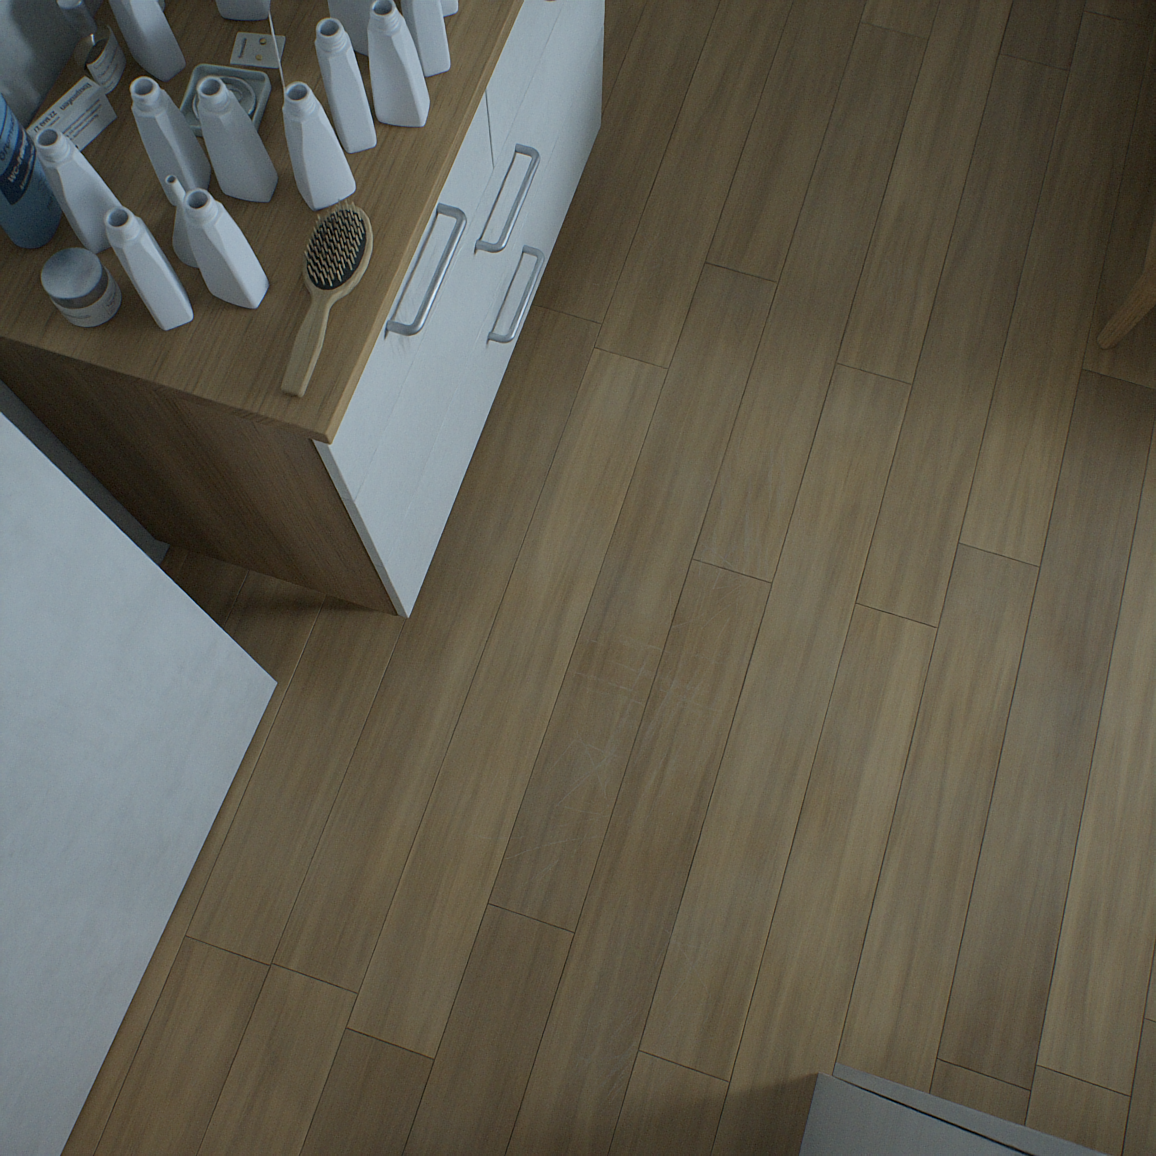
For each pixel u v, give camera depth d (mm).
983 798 1820
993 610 1919
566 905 1767
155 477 1502
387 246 1207
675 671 1885
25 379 1305
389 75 1182
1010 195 2181
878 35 2301
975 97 2253
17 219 1159
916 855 1792
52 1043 1493
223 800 1817
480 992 1727
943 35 2301
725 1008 1720
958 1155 1056
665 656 1893
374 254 1204
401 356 1350
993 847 1796
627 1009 1720
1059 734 1853
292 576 1762
